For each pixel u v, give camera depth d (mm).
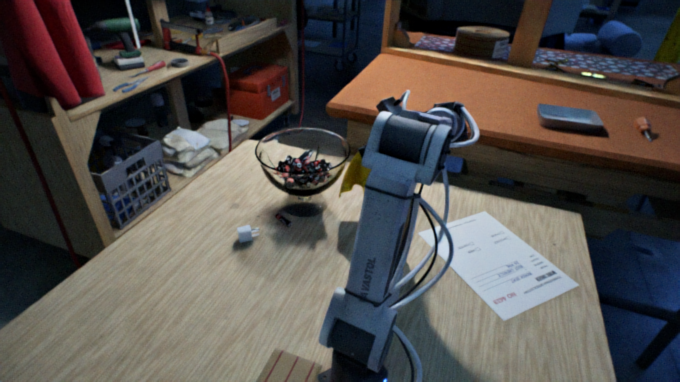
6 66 1323
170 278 803
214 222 954
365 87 1335
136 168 1936
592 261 1963
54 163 1412
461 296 793
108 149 1813
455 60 1552
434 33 4234
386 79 1410
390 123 489
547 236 958
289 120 3186
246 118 2668
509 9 4021
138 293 769
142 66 1773
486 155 1158
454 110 694
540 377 657
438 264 865
